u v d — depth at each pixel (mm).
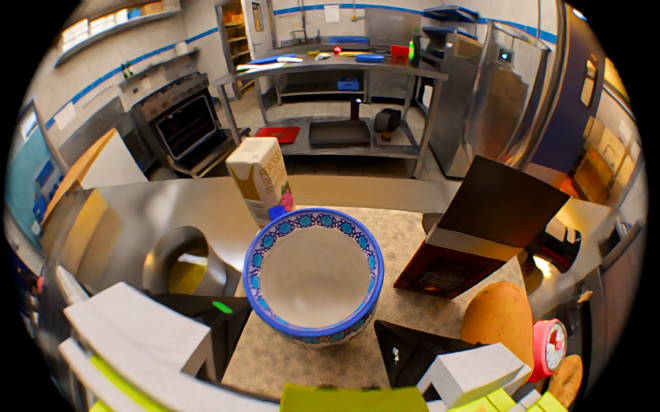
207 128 2025
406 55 1150
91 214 233
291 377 127
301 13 2045
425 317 152
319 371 130
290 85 2958
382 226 221
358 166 1705
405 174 1615
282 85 3080
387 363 81
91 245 219
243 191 165
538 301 132
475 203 75
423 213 228
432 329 144
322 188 271
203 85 1523
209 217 249
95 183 598
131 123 1373
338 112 2485
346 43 1978
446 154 1485
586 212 192
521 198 61
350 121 1670
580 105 446
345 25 2183
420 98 2386
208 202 268
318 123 1688
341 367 132
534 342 92
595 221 168
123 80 1205
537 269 158
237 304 85
